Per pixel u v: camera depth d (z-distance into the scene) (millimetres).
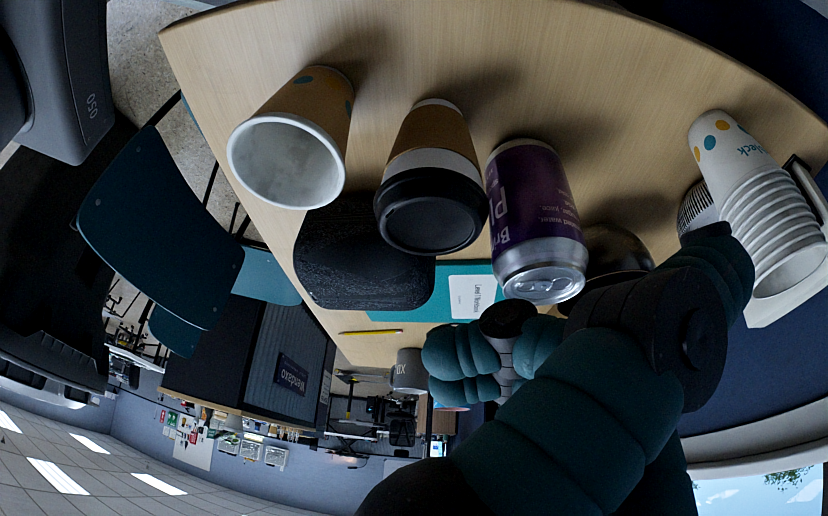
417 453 6204
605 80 186
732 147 154
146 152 416
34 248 578
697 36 422
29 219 564
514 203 202
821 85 163
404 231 183
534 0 149
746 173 140
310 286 271
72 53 125
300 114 152
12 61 85
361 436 5895
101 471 3029
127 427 5962
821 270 148
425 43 183
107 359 994
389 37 180
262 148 195
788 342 269
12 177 555
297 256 264
